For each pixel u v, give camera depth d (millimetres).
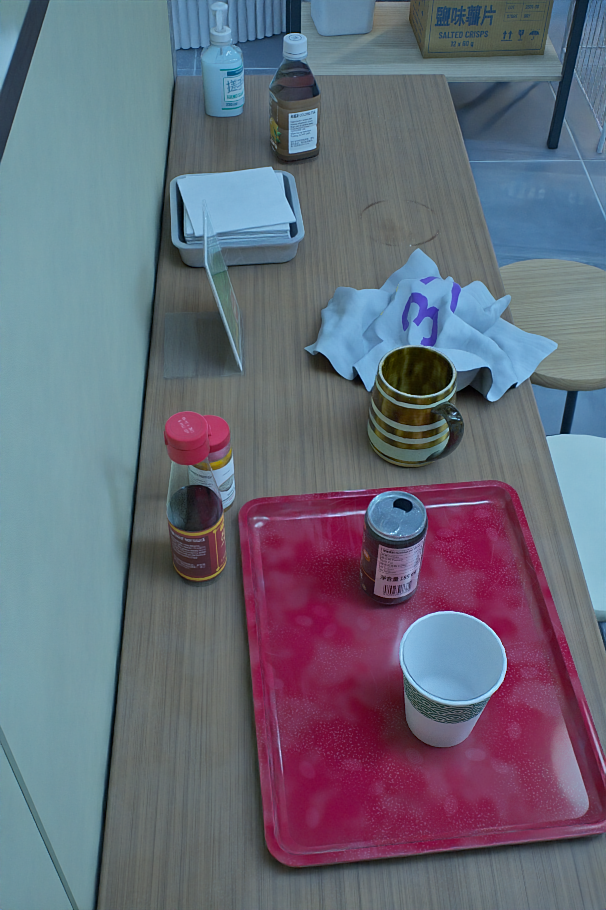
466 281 1235
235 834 770
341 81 1571
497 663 779
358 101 1530
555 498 1002
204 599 915
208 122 1481
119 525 912
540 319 1656
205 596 917
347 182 1379
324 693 849
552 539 967
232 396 1093
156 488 1003
